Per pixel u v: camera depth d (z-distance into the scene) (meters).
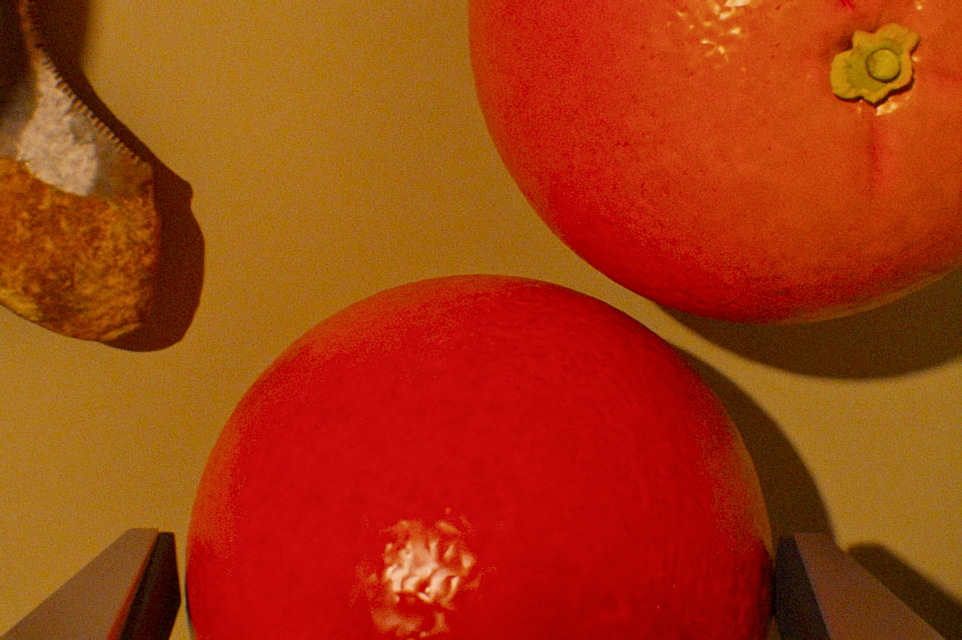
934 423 0.233
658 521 0.147
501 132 0.162
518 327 0.158
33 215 0.182
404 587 0.141
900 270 0.150
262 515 0.151
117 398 0.206
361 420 0.150
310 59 0.198
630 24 0.139
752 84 0.135
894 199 0.140
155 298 0.203
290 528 0.148
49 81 0.184
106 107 0.194
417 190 0.206
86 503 0.209
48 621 0.148
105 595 0.153
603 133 0.145
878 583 0.157
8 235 0.182
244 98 0.198
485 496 0.143
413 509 0.144
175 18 0.193
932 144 0.137
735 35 0.134
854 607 0.152
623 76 0.140
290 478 0.151
